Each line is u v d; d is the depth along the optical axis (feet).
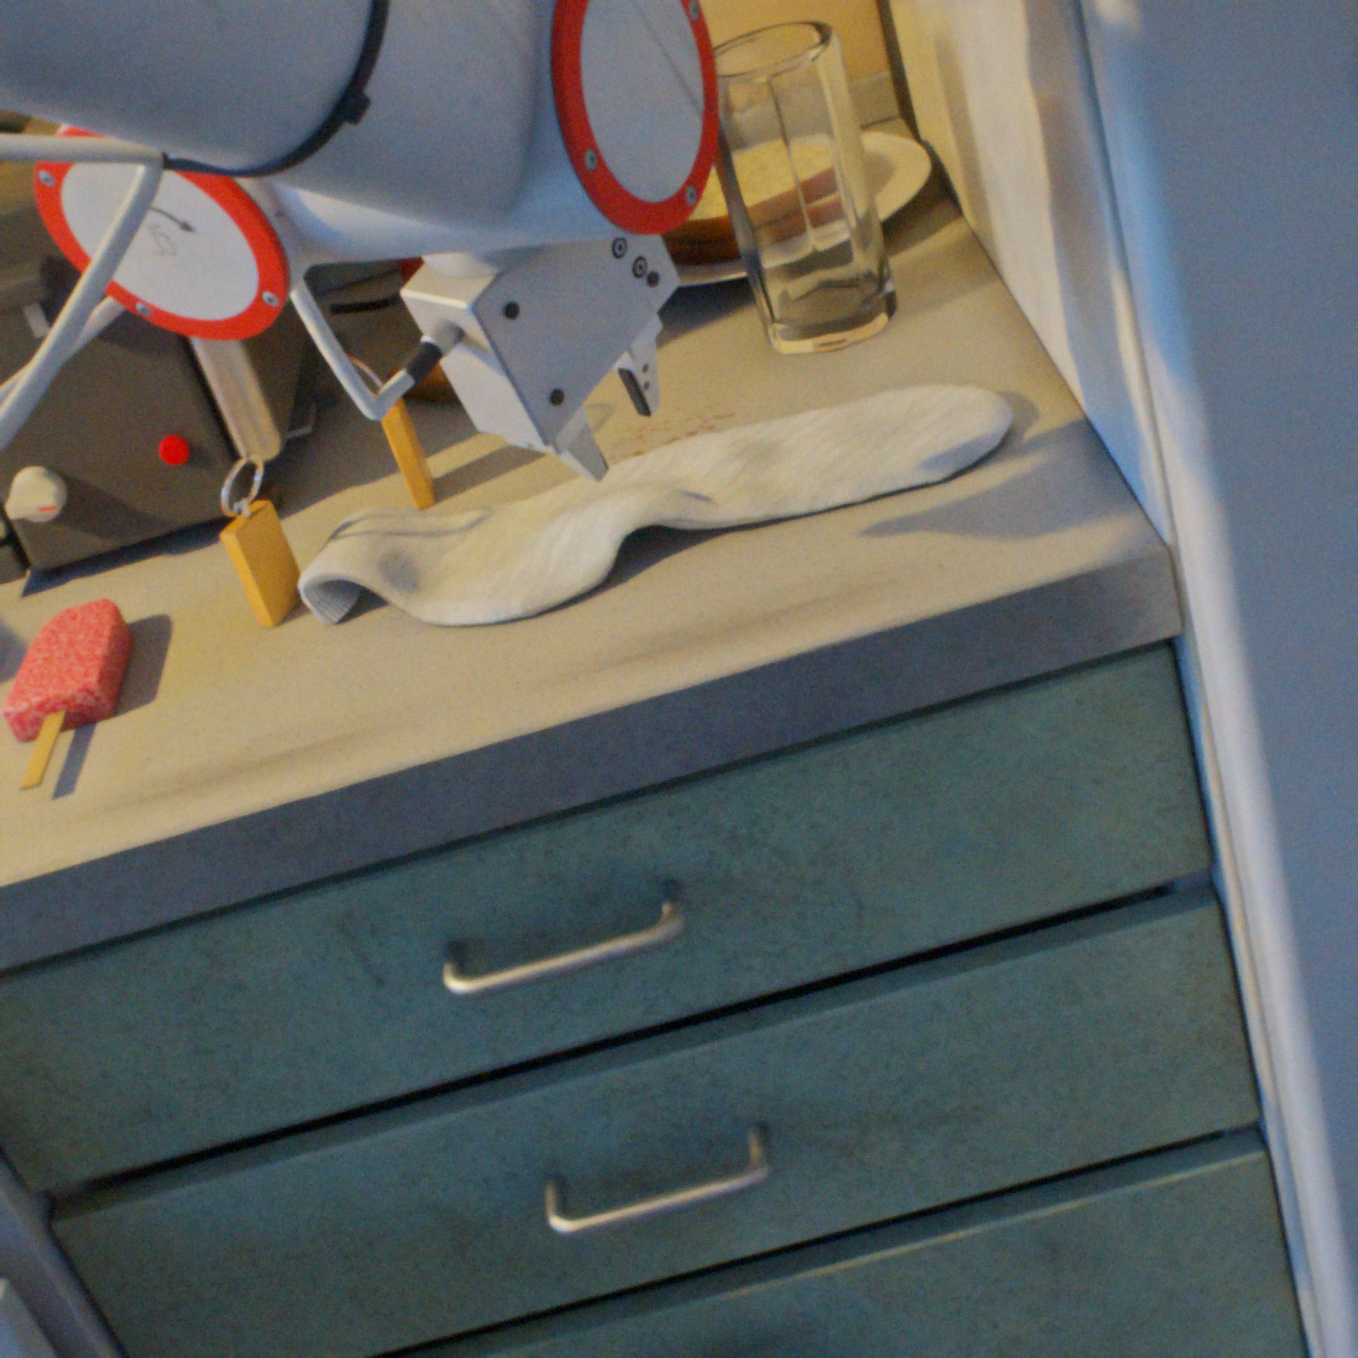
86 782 2.930
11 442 3.367
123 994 2.952
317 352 3.931
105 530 3.455
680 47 1.893
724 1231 3.260
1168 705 2.844
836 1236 3.793
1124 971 3.065
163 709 3.048
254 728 2.924
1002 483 2.907
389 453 3.604
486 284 2.456
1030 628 2.696
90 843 2.787
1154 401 2.463
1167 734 2.867
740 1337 3.377
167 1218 3.162
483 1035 3.035
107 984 2.941
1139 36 2.160
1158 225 2.265
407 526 3.184
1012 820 2.918
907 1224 3.346
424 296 2.488
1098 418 2.914
